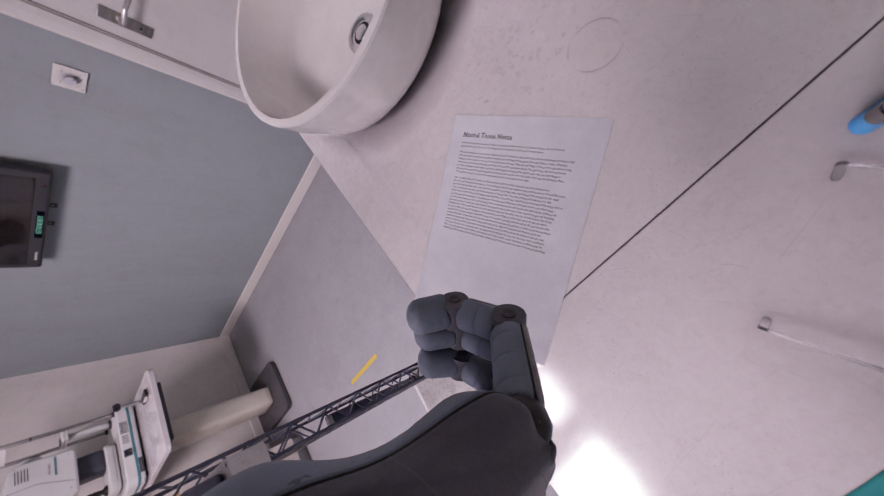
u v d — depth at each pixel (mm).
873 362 241
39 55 1101
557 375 373
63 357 2033
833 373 252
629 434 331
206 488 358
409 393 1672
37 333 1816
